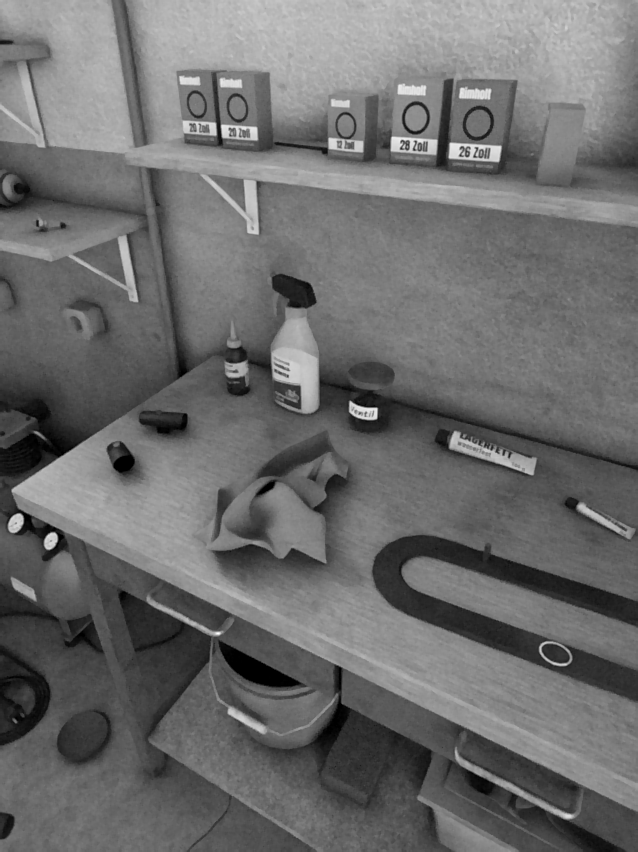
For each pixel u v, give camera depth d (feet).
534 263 2.823
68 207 4.042
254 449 3.190
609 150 2.461
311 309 3.593
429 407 3.513
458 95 2.266
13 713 4.826
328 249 3.333
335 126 2.577
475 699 2.010
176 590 2.886
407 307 3.263
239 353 3.517
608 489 2.895
